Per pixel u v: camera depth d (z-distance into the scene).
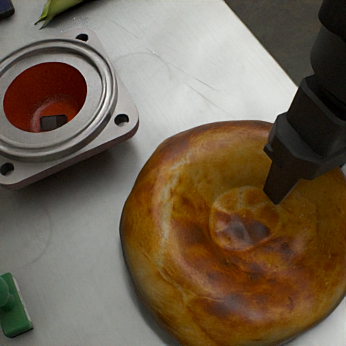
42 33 0.641
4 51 0.633
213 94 0.581
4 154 0.500
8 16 0.659
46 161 0.499
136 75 0.600
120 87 0.534
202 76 0.593
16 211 0.533
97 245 0.511
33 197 0.539
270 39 1.771
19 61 0.554
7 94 0.539
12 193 0.542
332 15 0.318
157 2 0.651
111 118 0.518
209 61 0.603
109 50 0.620
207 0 0.647
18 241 0.518
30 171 0.497
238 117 0.566
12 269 0.505
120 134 0.509
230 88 0.584
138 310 0.479
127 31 0.632
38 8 0.663
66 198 0.536
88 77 0.537
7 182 0.493
